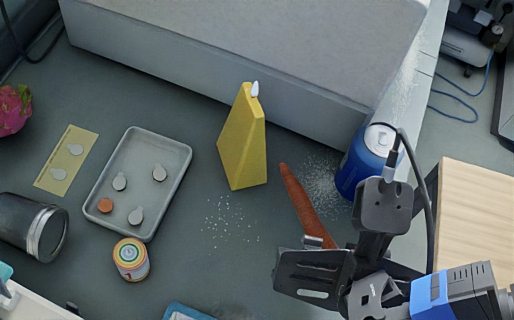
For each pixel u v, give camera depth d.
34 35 0.788
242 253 0.625
